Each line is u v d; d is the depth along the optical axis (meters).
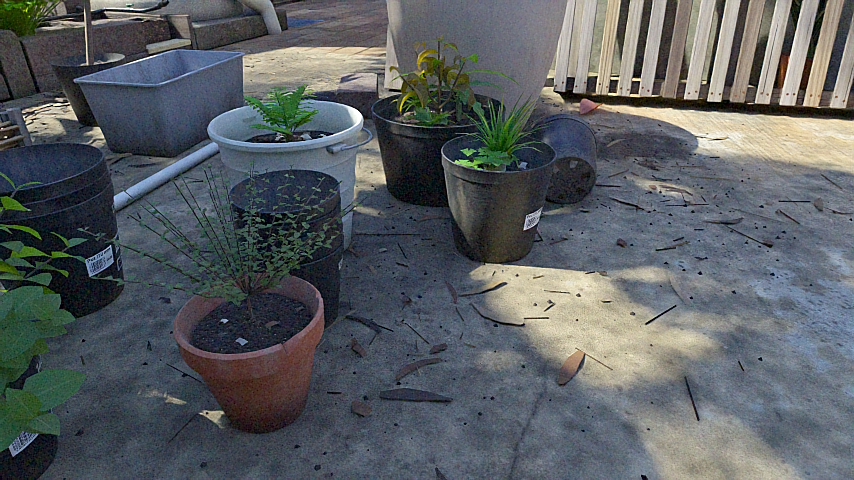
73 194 0.664
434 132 0.943
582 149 1.008
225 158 0.773
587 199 1.066
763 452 0.547
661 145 1.332
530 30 1.136
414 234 0.940
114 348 0.685
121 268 0.785
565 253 0.887
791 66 1.491
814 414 0.590
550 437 0.564
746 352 0.678
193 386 0.627
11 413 0.370
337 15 3.444
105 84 1.177
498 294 0.787
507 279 0.821
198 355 0.487
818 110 1.599
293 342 0.506
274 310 0.572
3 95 1.675
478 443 0.557
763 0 1.469
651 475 0.524
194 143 1.327
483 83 1.064
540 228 0.962
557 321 0.732
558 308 0.757
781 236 0.936
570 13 1.589
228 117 0.844
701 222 0.982
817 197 1.074
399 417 0.587
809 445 0.555
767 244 0.912
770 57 1.501
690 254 0.884
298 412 0.580
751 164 1.227
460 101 1.154
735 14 1.496
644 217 0.999
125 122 1.230
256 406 0.534
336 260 0.670
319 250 0.640
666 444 0.556
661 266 0.852
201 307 0.566
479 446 0.554
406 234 0.940
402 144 0.978
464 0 1.083
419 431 0.571
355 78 1.619
